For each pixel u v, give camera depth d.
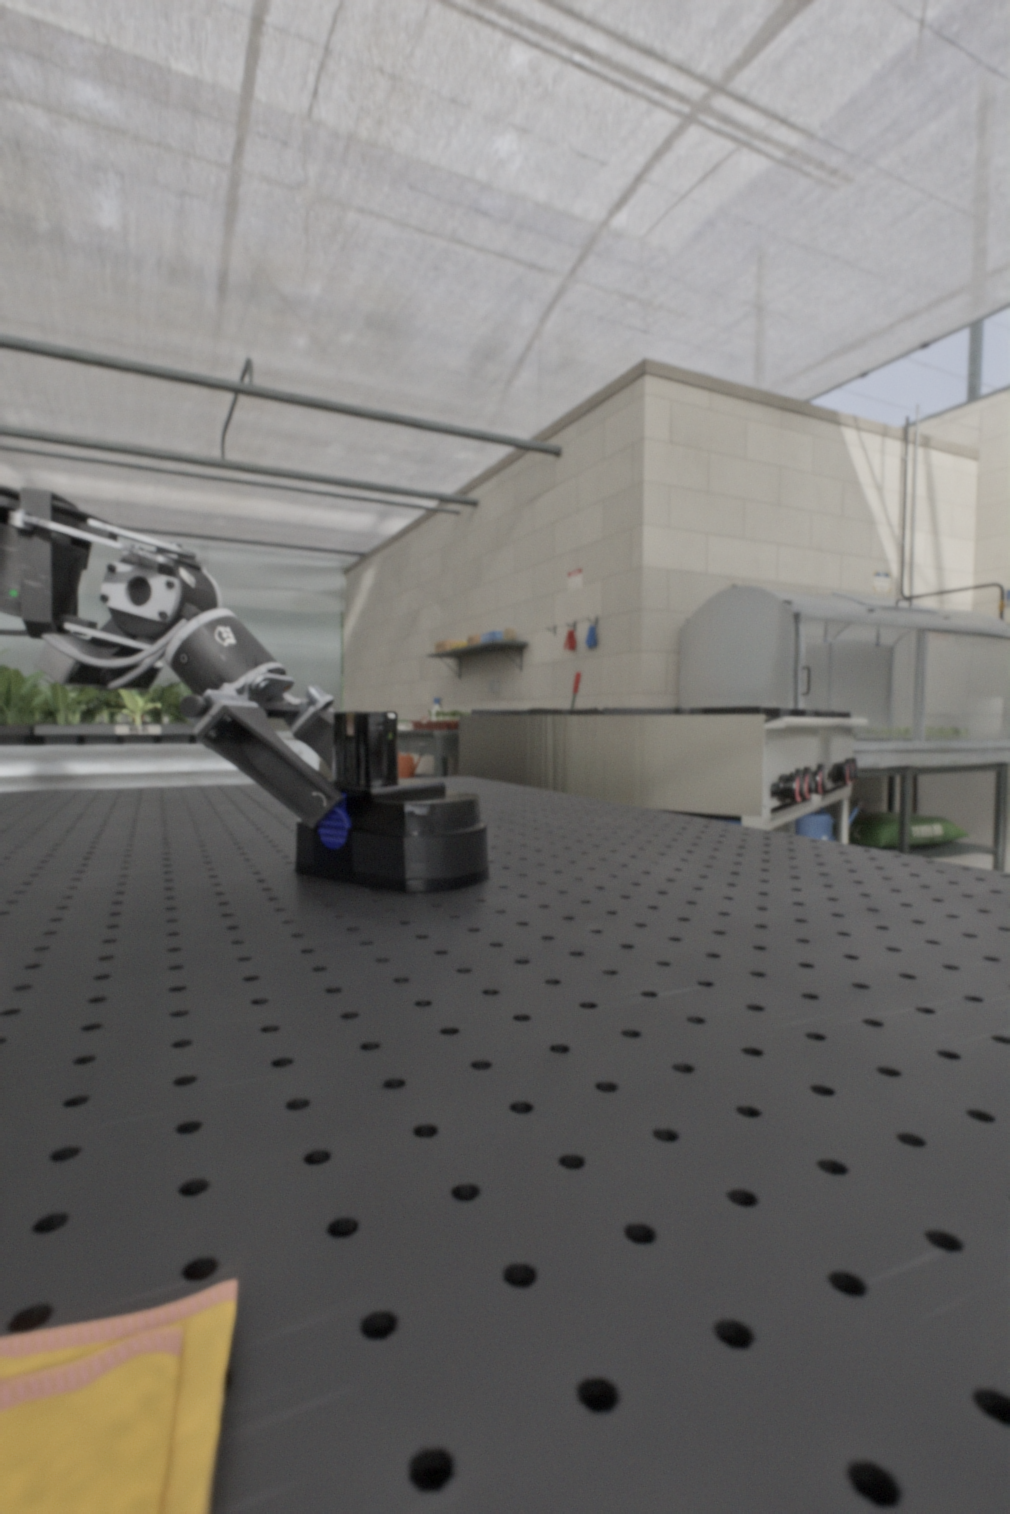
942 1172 0.162
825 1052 0.220
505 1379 0.111
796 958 0.307
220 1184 0.157
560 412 4.516
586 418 4.107
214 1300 0.119
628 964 0.299
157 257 3.027
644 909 0.386
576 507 4.214
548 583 4.508
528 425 4.725
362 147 2.445
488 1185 0.156
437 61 2.130
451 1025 0.238
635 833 0.650
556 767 1.937
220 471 5.600
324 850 0.458
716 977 0.284
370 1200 0.151
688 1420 0.104
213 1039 0.228
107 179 2.601
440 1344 0.117
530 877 0.465
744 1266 0.134
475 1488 0.095
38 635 0.476
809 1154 0.168
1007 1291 0.128
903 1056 0.218
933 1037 0.231
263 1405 0.106
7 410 4.536
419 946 0.322
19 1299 0.126
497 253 2.988
